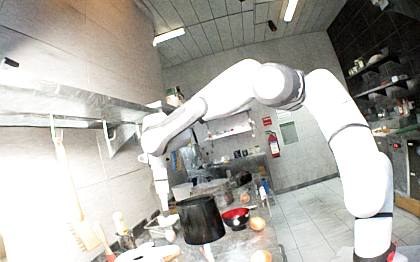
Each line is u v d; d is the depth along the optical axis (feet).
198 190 4.125
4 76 0.863
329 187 11.424
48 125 2.086
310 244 6.403
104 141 3.356
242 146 13.746
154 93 6.215
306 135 13.149
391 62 7.109
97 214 2.675
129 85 4.727
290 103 1.682
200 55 13.763
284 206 10.995
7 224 1.228
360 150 1.306
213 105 2.018
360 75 10.290
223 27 10.567
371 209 1.108
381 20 6.568
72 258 1.904
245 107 13.102
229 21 10.039
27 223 1.489
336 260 2.022
